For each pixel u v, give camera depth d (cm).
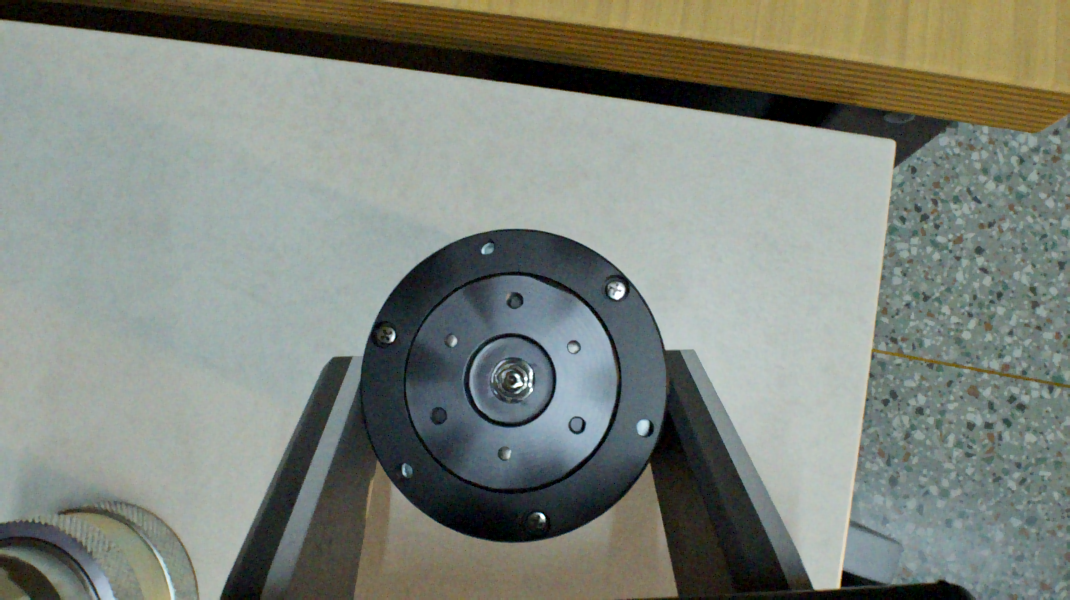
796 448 14.5
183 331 16.6
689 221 15.7
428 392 10.9
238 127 17.4
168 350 16.6
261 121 17.4
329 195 16.8
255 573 7.5
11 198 17.9
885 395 85.7
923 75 15.9
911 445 84.3
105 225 17.4
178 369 16.4
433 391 10.9
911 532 82.6
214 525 15.7
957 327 86.2
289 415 15.9
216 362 16.4
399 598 14.9
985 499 82.2
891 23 16.0
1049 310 85.2
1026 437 82.9
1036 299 85.6
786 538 8.0
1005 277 86.5
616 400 10.5
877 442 84.9
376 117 17.0
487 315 11.0
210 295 16.7
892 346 86.7
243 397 16.1
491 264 11.2
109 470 16.2
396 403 11.0
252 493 15.7
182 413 16.2
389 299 11.3
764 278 15.2
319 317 16.3
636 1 16.8
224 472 15.9
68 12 34.1
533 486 10.4
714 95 29.5
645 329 10.8
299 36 31.9
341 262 16.4
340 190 16.8
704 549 8.8
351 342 16.1
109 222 17.4
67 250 17.4
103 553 13.4
